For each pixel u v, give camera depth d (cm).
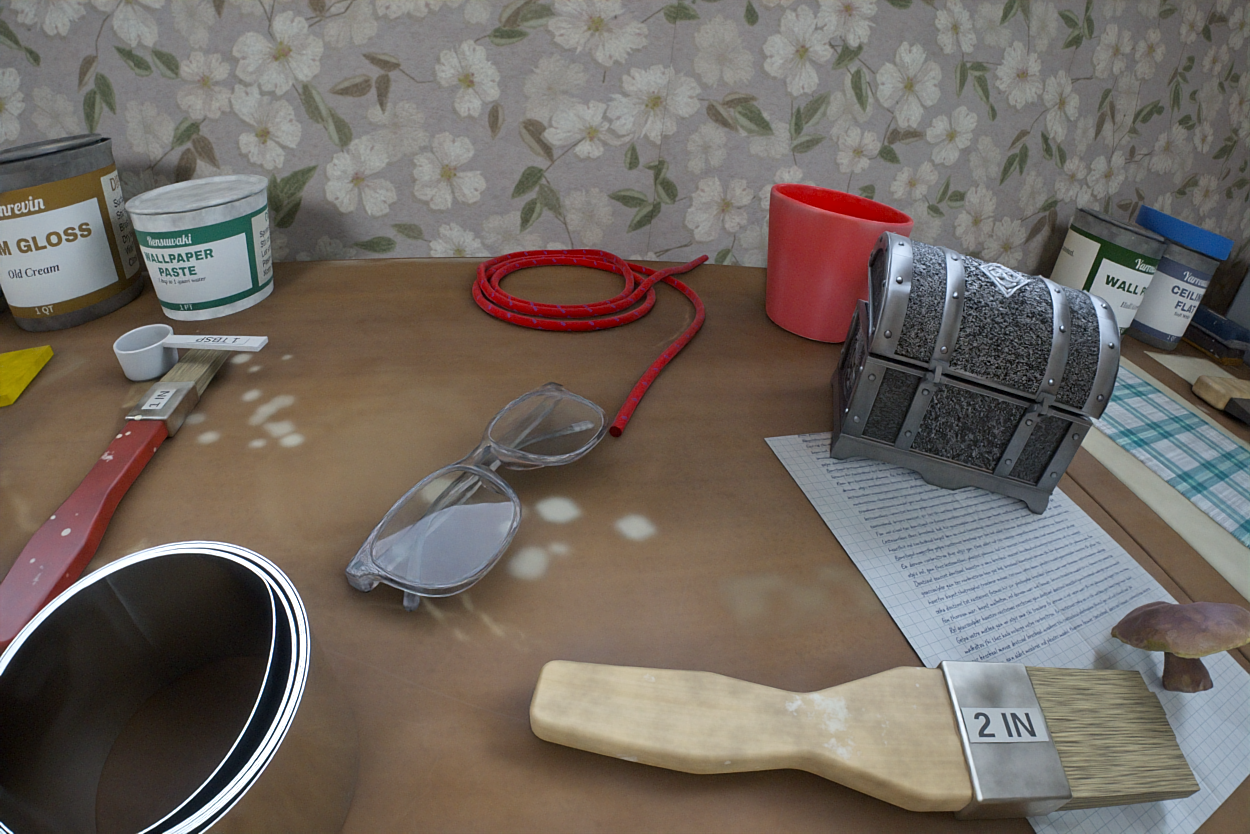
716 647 18.5
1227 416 40.7
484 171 47.0
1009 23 44.9
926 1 43.2
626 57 43.4
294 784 10.0
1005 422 24.4
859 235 34.0
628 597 20.0
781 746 14.3
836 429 28.7
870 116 49.4
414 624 18.0
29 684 9.6
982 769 13.3
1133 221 61.3
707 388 32.8
